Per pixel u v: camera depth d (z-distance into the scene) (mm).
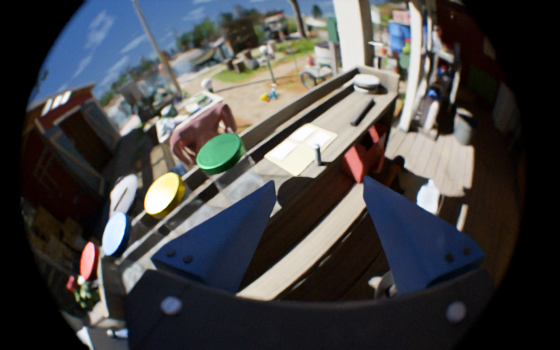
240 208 103
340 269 398
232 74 4663
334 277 389
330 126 340
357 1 272
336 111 369
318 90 373
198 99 1590
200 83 5226
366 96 385
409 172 510
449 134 1339
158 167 2399
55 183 1292
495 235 488
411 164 1305
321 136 322
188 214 288
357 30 354
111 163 3534
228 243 72
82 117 2772
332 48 1830
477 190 835
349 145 297
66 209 1634
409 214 66
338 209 515
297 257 455
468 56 1061
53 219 1293
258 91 3120
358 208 496
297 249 470
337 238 458
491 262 392
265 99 2733
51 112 1109
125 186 1015
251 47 7768
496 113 940
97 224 2010
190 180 287
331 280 386
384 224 83
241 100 3040
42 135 851
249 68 4615
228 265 68
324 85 376
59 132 1334
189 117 1402
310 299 367
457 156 1141
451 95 1352
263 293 406
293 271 431
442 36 1309
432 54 1228
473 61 1017
